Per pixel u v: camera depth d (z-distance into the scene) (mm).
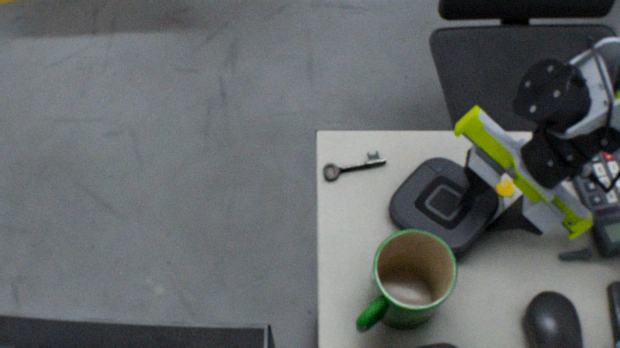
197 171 1565
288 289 1403
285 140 1612
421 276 633
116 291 1398
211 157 1587
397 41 1791
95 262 1436
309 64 1744
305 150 1596
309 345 1335
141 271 1425
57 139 1621
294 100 1679
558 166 537
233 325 595
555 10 1178
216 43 1790
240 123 1641
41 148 1607
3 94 1710
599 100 482
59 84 1723
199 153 1593
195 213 1504
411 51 1771
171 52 1775
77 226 1485
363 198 690
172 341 583
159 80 1721
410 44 1785
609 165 693
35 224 1487
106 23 1847
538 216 600
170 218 1497
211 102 1678
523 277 638
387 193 693
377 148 724
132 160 1584
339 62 1748
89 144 1611
